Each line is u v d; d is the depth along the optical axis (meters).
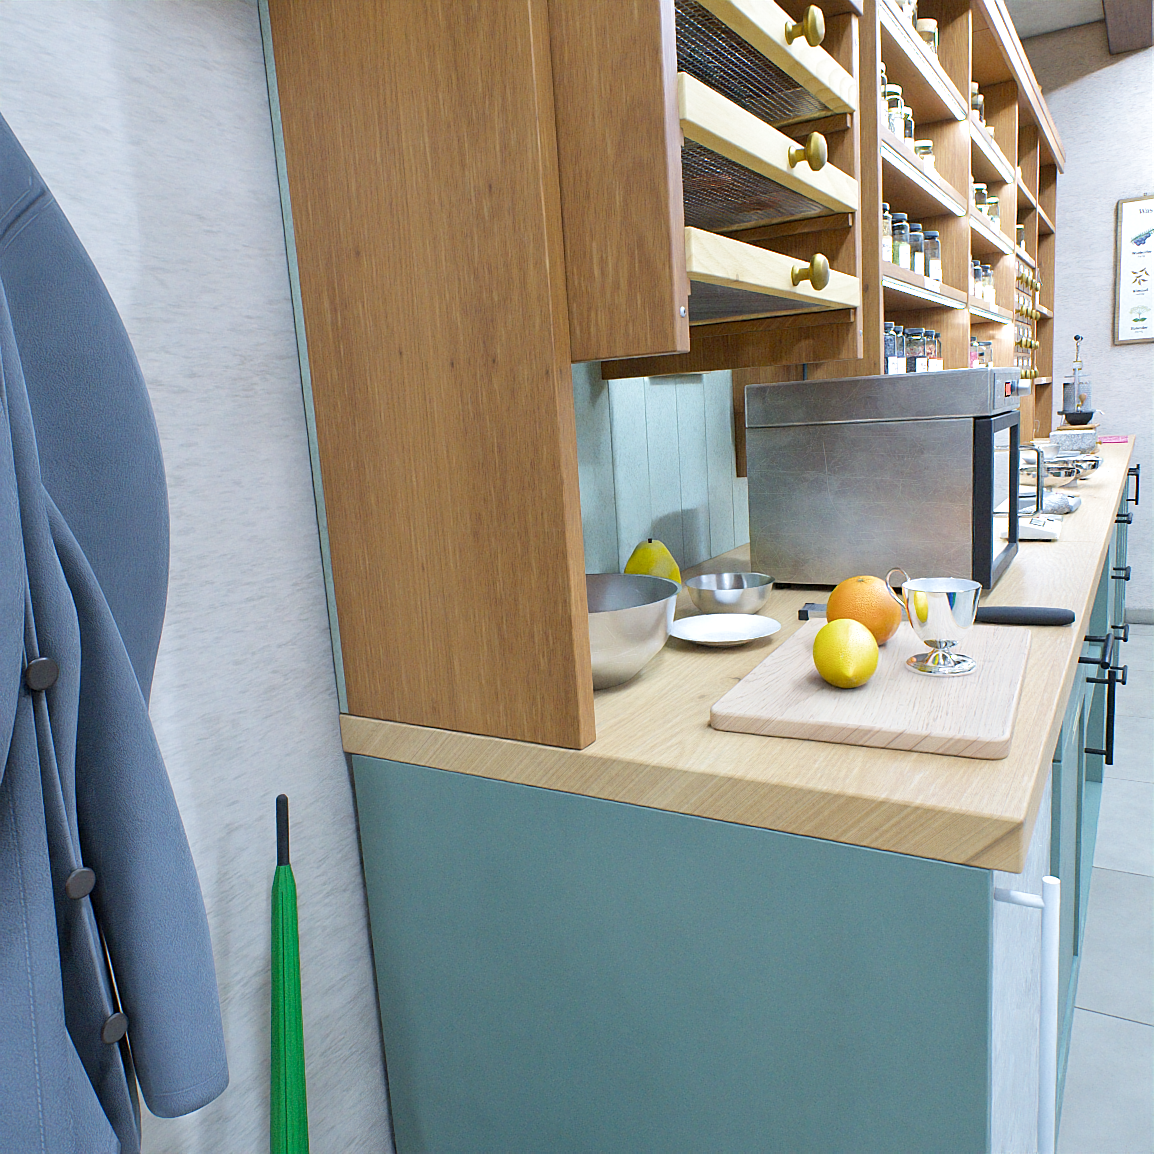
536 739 0.808
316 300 0.847
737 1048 0.758
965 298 2.308
